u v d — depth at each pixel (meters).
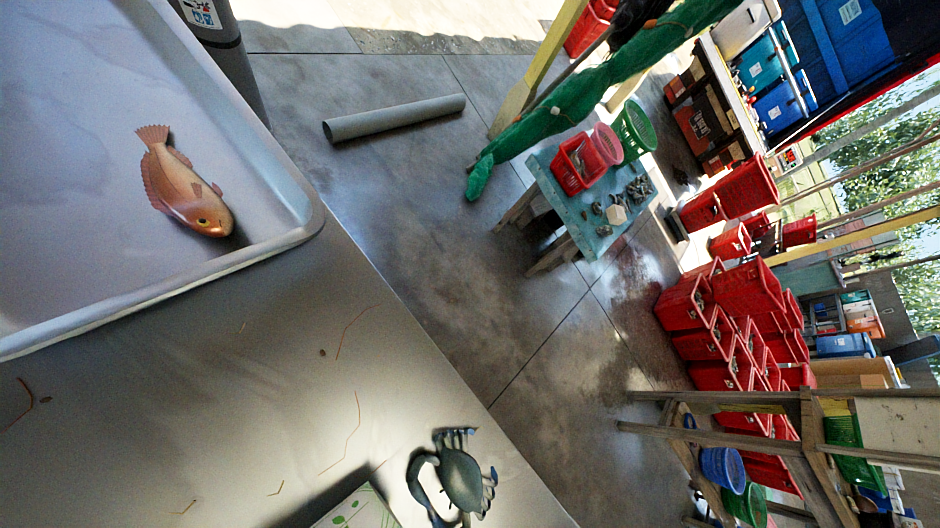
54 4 0.159
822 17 2.690
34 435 0.125
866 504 1.014
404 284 1.164
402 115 1.268
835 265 3.393
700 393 1.487
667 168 3.348
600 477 1.532
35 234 0.136
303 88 1.121
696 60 3.057
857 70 2.728
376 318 0.220
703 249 3.387
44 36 0.154
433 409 0.228
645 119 1.322
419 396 0.224
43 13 0.156
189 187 0.160
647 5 1.205
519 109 1.438
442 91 1.551
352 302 0.213
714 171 3.500
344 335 0.204
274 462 0.167
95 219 0.148
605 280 2.021
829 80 2.863
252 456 0.163
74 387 0.134
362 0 1.390
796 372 3.480
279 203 0.198
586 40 2.458
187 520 0.144
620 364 1.882
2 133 0.138
